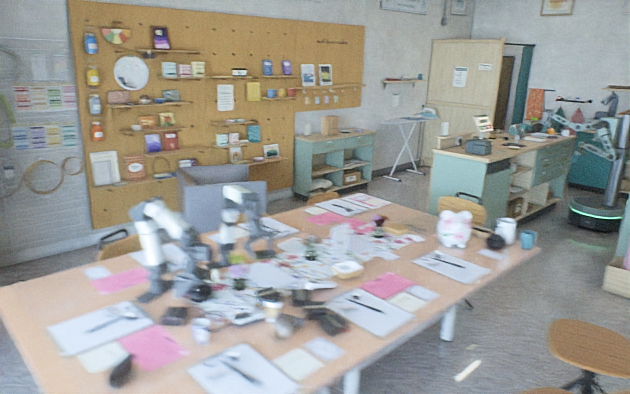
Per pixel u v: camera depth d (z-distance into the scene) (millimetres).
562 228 5228
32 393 2541
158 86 4465
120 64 4176
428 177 7220
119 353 1673
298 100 5702
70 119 4055
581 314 3484
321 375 1595
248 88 5126
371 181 6898
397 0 6592
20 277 3768
